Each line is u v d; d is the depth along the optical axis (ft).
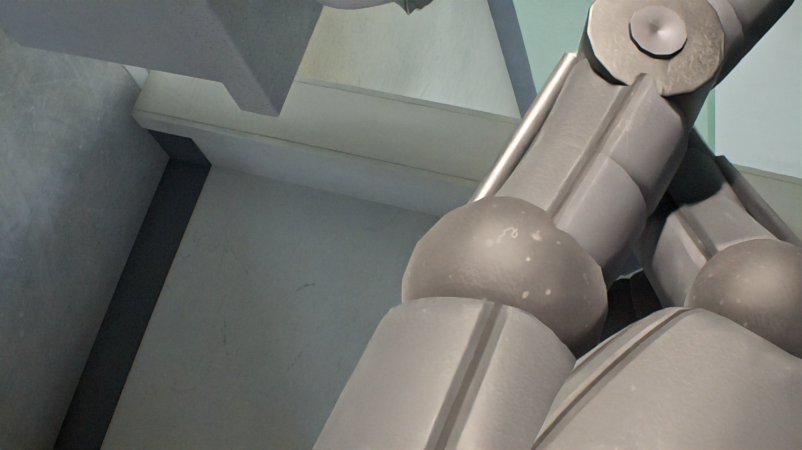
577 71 0.391
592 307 0.355
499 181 0.386
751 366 0.314
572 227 0.358
